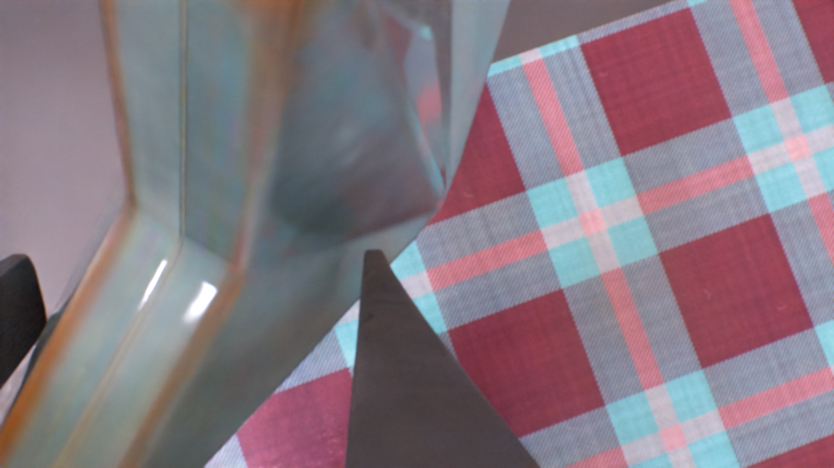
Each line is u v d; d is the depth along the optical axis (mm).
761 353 244
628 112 249
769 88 251
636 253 245
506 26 252
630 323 243
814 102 251
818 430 243
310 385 238
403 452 75
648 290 244
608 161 247
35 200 241
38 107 243
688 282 245
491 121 246
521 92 248
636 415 241
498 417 83
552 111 248
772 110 251
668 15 252
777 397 243
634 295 244
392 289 114
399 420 81
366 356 95
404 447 76
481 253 243
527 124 247
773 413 243
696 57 251
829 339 246
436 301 241
